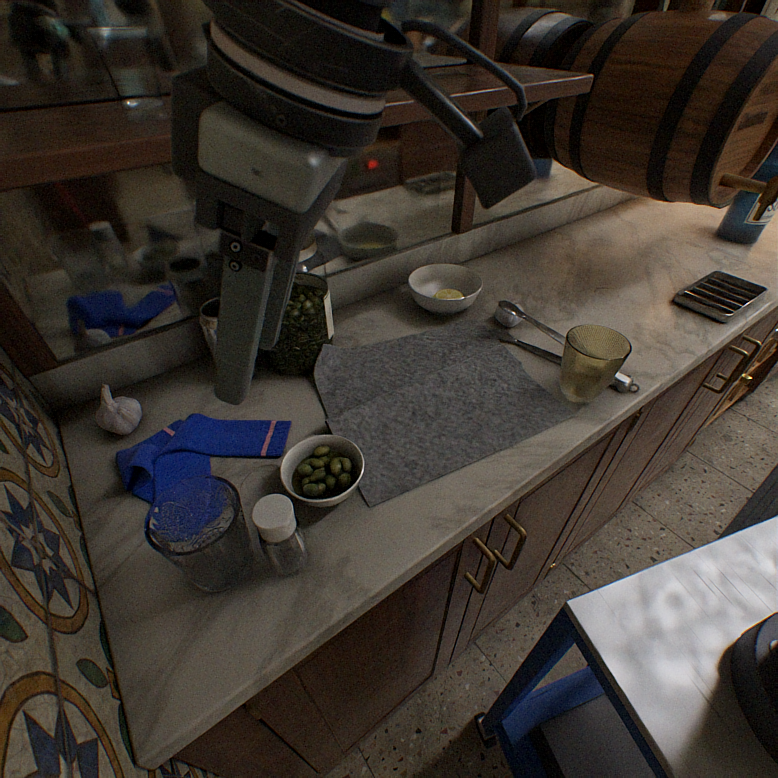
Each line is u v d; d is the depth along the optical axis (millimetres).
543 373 691
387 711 959
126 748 344
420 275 842
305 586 444
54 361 589
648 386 667
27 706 254
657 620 496
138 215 563
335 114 141
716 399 1290
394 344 745
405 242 859
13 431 443
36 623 307
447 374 664
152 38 477
